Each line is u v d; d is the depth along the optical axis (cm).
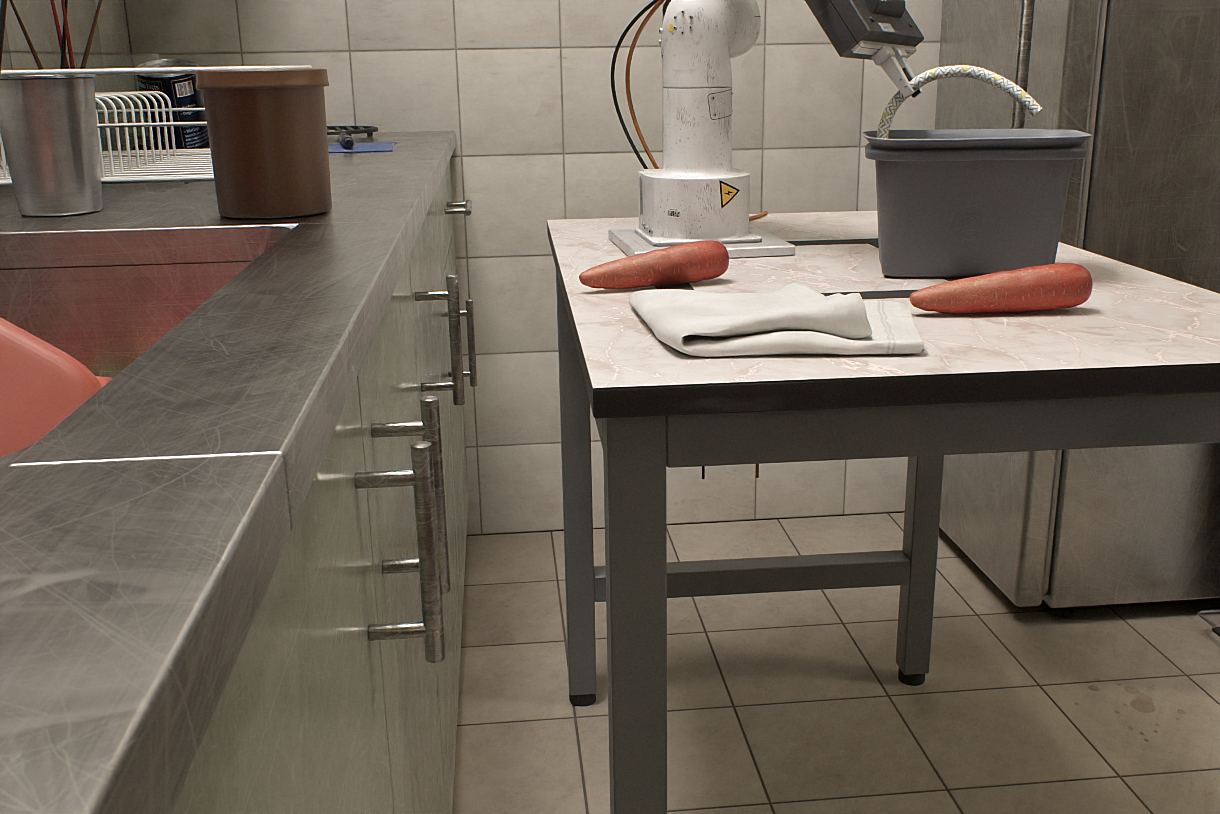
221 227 94.8
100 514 33.7
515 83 223.8
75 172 102.2
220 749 33.6
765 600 217.3
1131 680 187.5
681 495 251.9
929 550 180.2
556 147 228.1
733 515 254.5
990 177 112.1
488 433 243.5
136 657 25.5
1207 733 172.5
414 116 223.7
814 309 88.3
